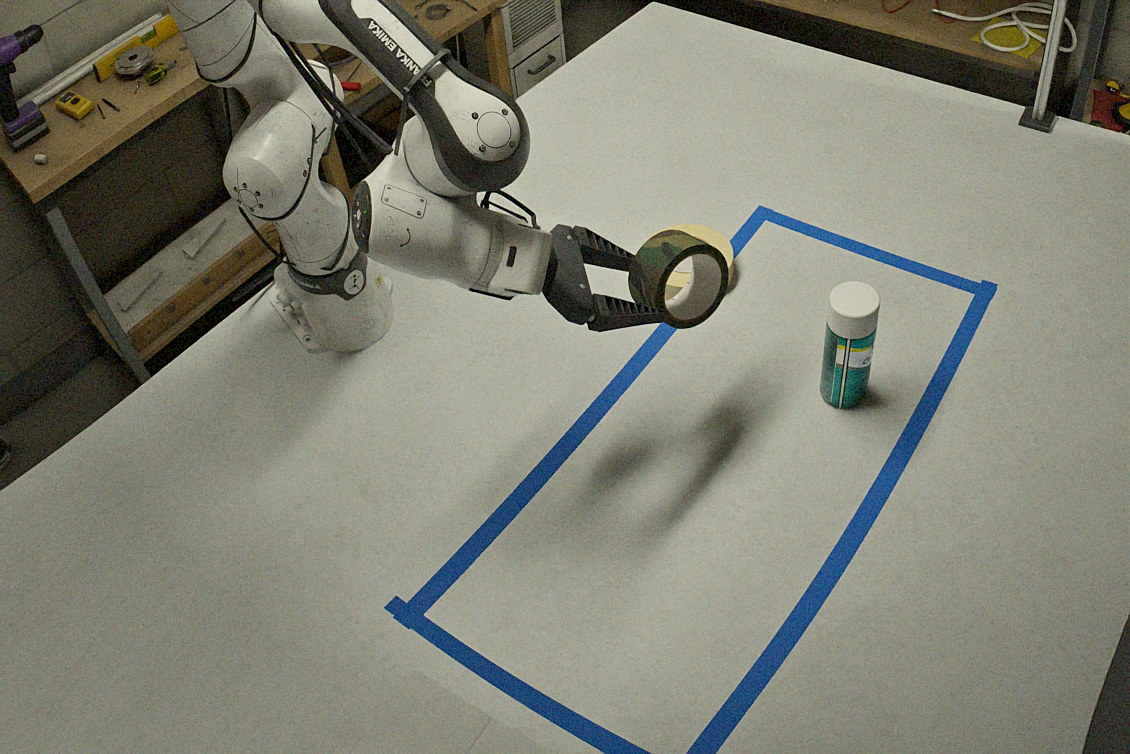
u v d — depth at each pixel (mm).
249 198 904
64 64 1757
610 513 935
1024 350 1182
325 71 1085
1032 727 655
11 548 731
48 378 1745
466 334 1175
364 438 982
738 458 1022
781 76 1811
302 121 992
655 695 706
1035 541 894
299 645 684
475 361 1132
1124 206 1460
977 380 1137
